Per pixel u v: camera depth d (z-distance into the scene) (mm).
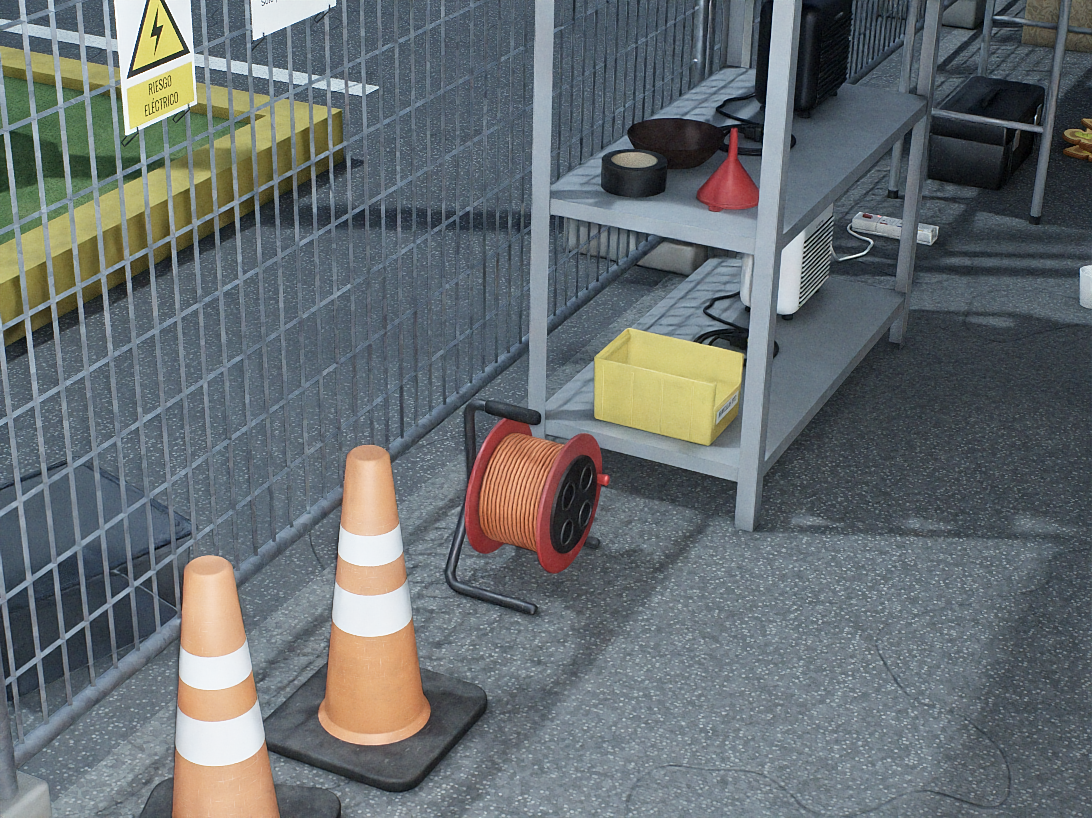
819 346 3840
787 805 2744
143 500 2712
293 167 2871
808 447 3714
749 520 3416
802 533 3423
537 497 3123
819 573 3304
